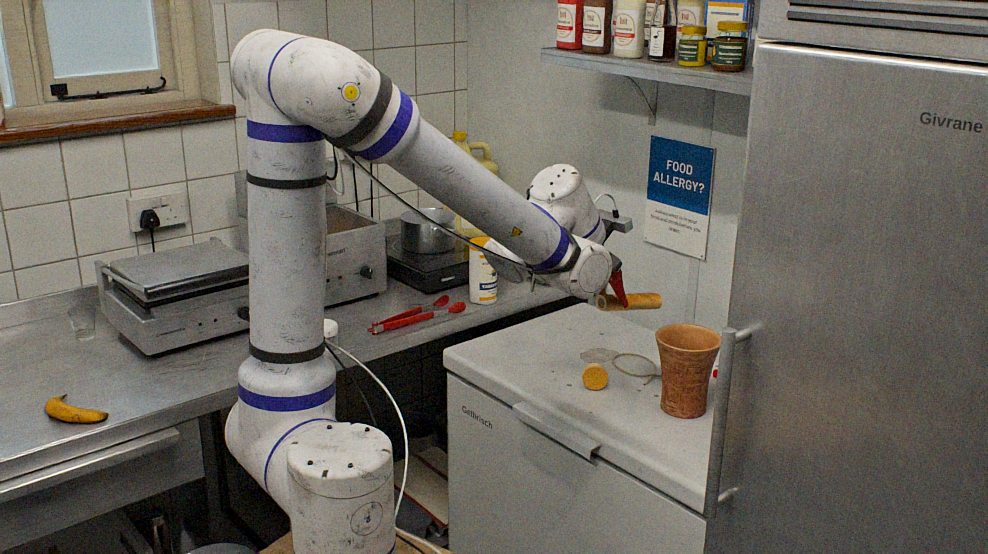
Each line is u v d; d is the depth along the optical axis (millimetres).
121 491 1892
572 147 2713
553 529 2112
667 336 2012
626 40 2107
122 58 2451
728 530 1590
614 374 2172
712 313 2446
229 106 2480
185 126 2449
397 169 1368
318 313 1471
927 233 1208
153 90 2484
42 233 2288
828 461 1403
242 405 1492
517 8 2764
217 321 2170
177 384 1995
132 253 2450
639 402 2044
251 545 2597
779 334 1421
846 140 1267
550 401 2044
